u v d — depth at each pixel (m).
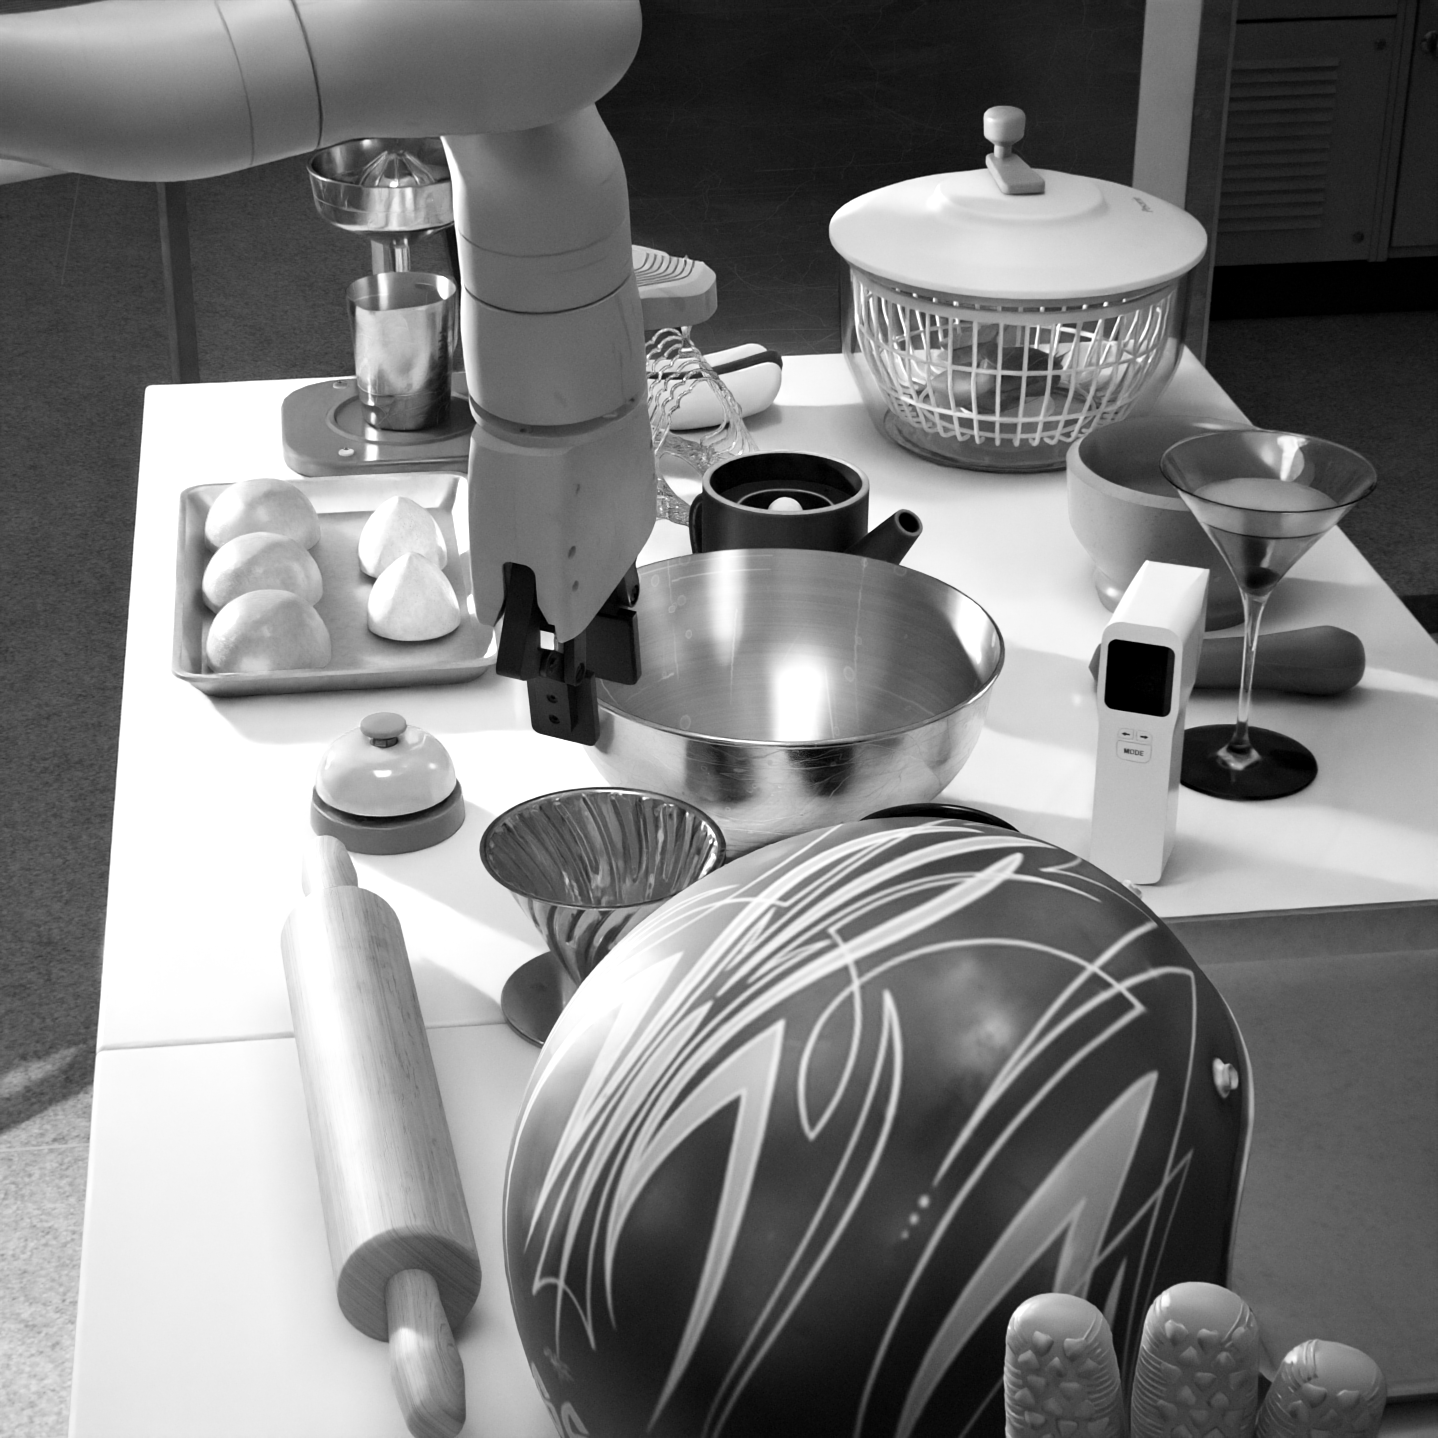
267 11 1.050
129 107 1.041
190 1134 1.341
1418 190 4.714
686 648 1.658
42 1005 2.997
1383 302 4.834
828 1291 0.953
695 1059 0.987
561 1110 1.020
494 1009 1.433
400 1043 1.305
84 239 5.241
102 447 4.355
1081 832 1.585
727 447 2.082
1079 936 1.014
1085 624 1.817
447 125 1.087
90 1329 1.218
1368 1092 1.363
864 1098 0.963
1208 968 1.458
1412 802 1.612
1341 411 4.448
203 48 1.042
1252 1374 0.812
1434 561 3.954
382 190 1.961
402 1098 1.264
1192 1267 1.013
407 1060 1.295
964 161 3.401
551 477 1.196
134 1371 1.194
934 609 1.619
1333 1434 0.806
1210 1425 0.816
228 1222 1.282
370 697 1.735
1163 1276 0.998
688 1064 0.988
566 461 1.195
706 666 1.661
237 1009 1.434
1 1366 2.494
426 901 1.525
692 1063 0.987
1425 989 1.441
